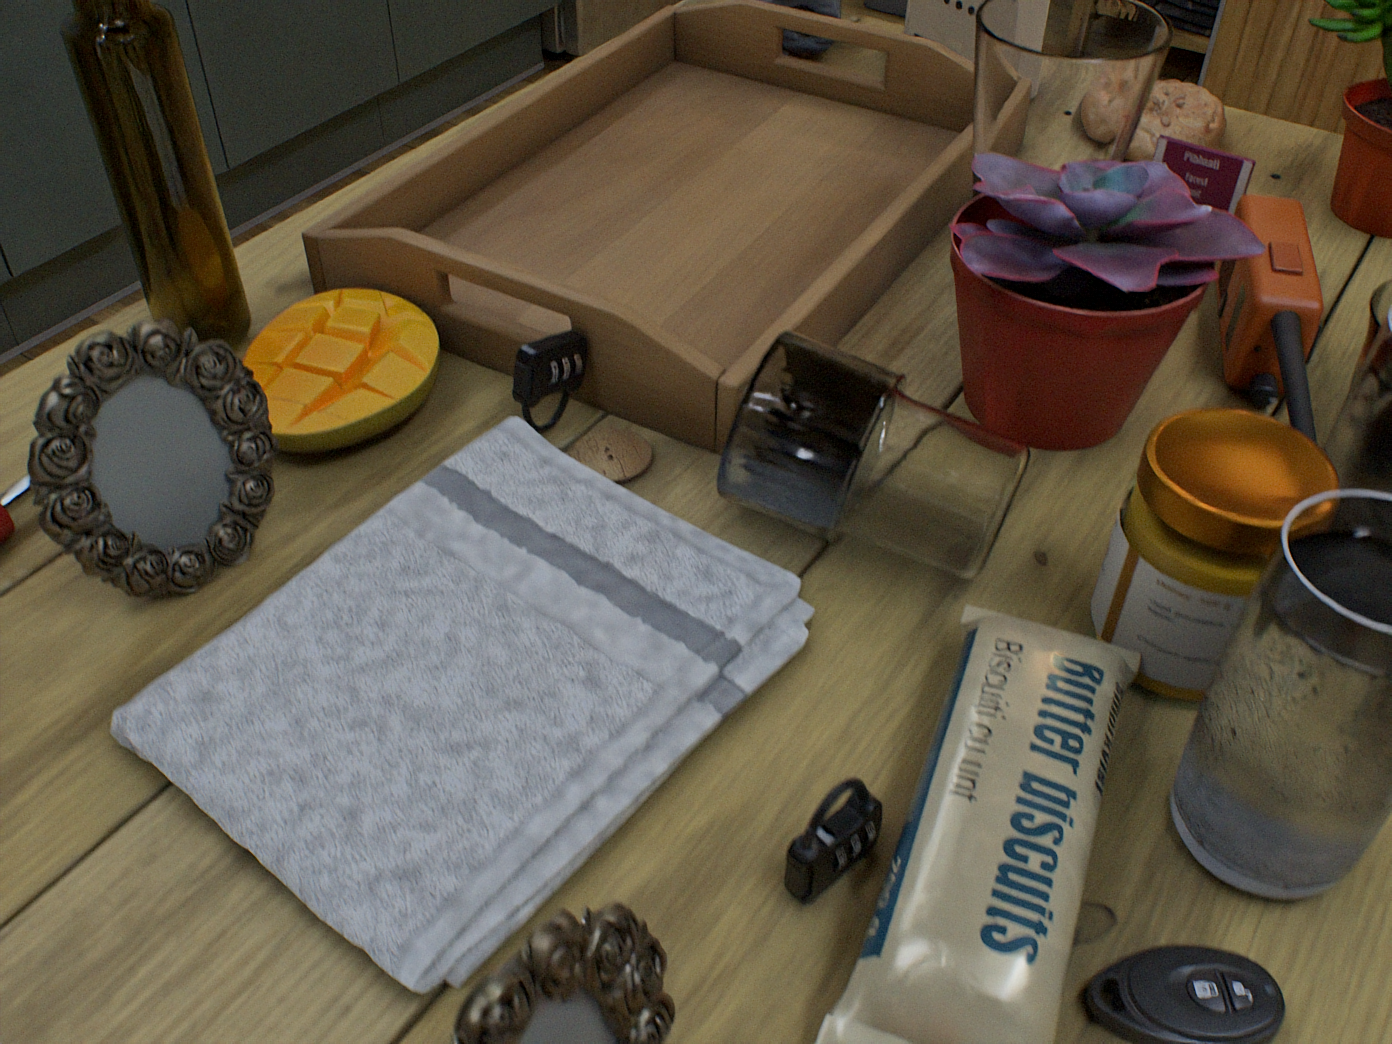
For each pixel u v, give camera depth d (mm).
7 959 437
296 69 2144
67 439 504
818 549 588
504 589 542
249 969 434
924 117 881
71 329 2038
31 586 566
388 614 531
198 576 561
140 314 723
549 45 2736
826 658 538
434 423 652
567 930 324
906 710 518
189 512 559
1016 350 596
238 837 459
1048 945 394
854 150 854
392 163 856
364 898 437
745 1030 420
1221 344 698
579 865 460
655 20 922
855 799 450
